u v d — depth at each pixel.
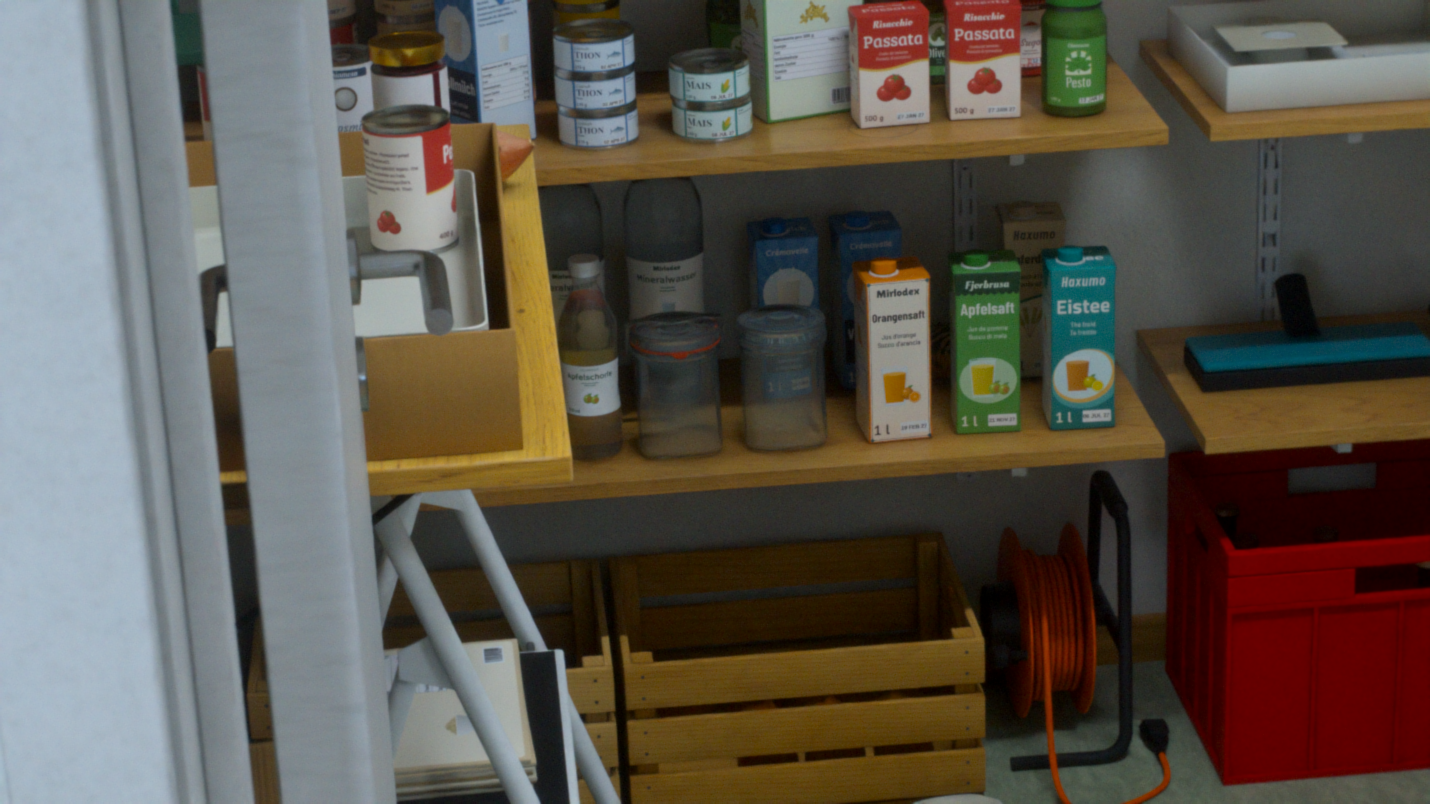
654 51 3.568
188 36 2.906
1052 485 3.806
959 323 3.398
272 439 1.268
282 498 1.277
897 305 3.377
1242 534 3.651
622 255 3.651
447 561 3.770
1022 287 3.556
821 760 3.536
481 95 3.266
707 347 3.373
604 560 3.788
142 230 1.125
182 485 1.162
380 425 2.318
